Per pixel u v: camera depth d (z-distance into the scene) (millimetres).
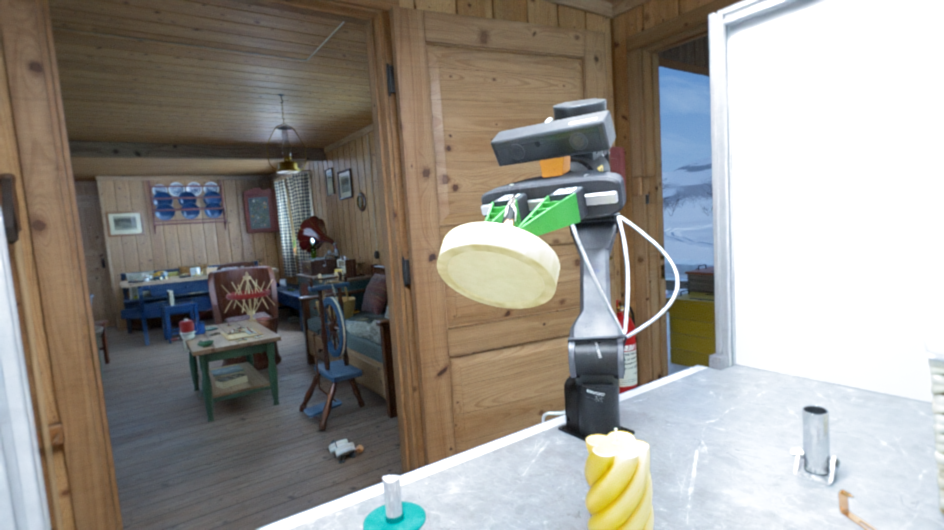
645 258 2393
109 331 7158
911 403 827
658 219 2398
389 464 2554
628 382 2351
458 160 1813
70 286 1271
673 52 2715
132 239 7200
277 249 8386
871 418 781
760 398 891
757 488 610
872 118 846
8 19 1185
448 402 1848
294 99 3709
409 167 1733
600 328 788
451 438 1862
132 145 4836
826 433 614
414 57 1718
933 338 507
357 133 5035
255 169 7391
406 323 1838
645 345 2447
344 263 4951
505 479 672
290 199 6840
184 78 3067
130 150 4829
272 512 2183
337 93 3628
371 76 1827
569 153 496
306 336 4577
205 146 5195
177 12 2188
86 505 1308
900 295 841
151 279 6365
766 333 1030
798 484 613
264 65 2930
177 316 7561
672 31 2153
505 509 602
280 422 3229
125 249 7157
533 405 2012
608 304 742
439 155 1787
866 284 879
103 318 7585
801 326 974
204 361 3281
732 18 989
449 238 391
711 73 1036
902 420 767
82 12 2123
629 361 2344
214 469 2630
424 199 1763
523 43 1894
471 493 643
